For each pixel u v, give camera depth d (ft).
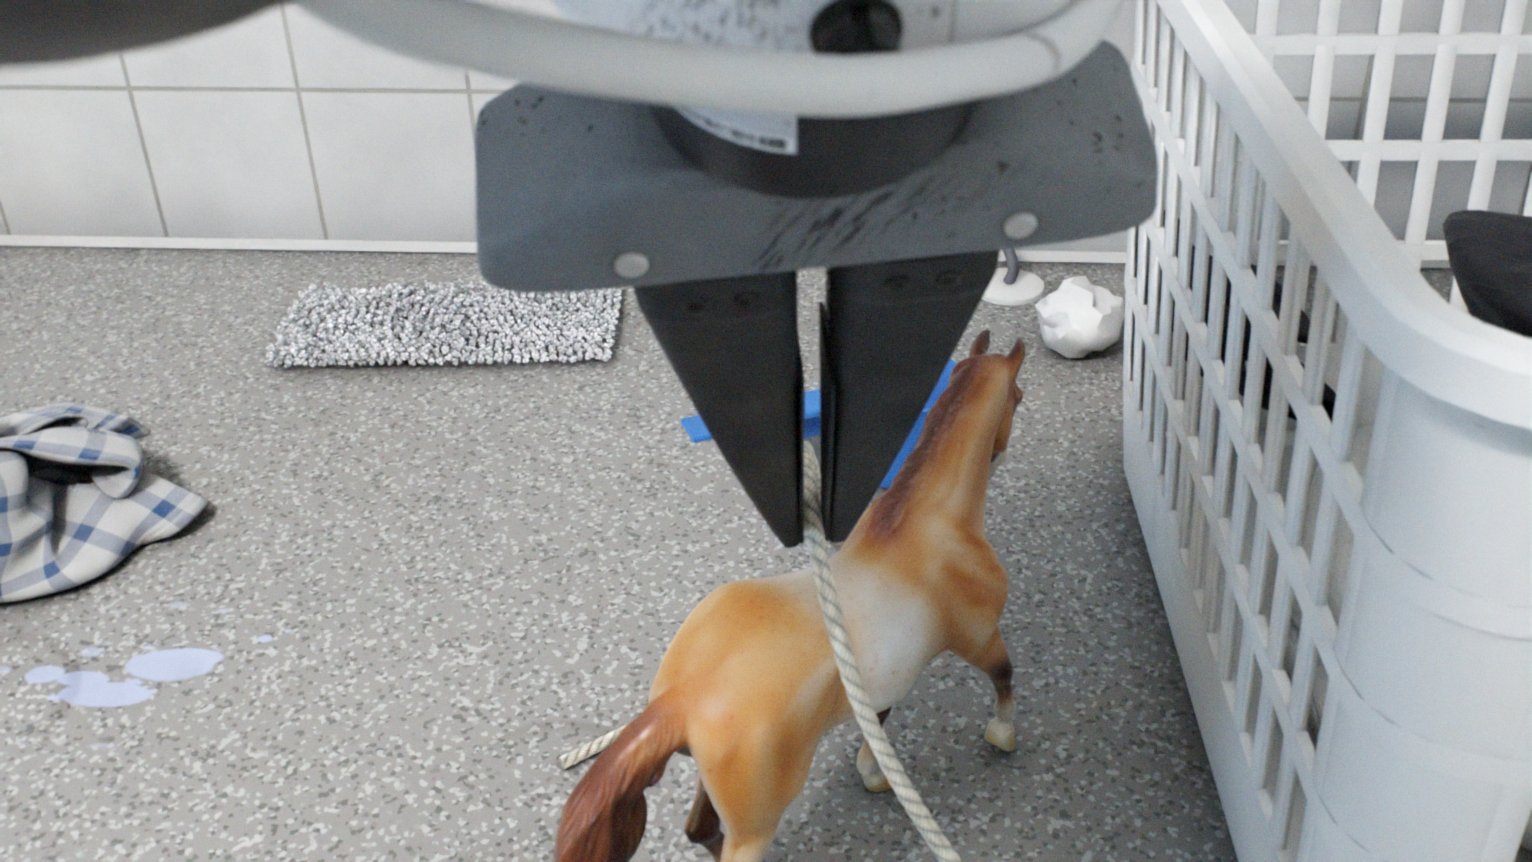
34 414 2.365
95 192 3.012
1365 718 1.203
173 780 1.818
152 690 1.947
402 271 2.955
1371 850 1.263
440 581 2.134
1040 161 0.813
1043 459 2.369
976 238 0.857
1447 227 1.841
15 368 2.659
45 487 2.204
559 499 2.298
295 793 1.797
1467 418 1.001
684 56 0.511
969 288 0.928
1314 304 1.253
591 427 2.468
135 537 2.192
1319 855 1.341
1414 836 1.223
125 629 2.056
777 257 0.851
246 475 2.365
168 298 2.874
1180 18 1.568
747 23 0.608
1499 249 1.767
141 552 2.201
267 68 2.848
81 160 2.976
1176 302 1.815
